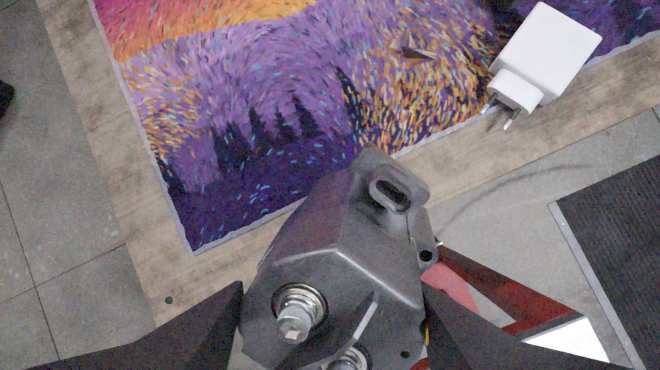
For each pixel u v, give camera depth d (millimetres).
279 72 299
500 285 416
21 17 1230
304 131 292
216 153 300
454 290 778
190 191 301
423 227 167
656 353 913
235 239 294
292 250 116
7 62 1223
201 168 301
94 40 325
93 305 1116
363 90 289
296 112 294
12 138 1198
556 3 275
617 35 268
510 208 985
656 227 934
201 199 299
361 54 291
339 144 288
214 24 310
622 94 265
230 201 295
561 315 286
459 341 91
